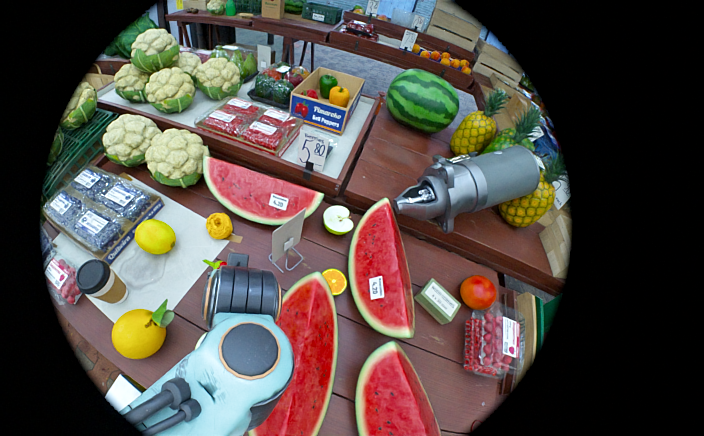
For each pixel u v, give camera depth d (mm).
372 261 484
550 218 673
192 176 574
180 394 84
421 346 459
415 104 729
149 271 481
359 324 475
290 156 698
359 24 1535
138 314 357
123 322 339
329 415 372
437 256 597
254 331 117
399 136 808
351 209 675
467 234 576
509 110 1221
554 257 541
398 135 811
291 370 112
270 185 539
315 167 610
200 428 81
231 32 2428
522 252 565
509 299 562
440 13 1415
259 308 150
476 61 1557
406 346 456
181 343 410
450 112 722
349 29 1562
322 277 417
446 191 489
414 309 505
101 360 986
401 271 444
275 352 112
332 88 829
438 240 631
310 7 1706
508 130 765
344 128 793
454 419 376
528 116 538
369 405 346
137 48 618
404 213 550
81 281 347
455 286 550
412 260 581
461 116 3104
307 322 359
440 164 609
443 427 367
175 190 620
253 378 99
